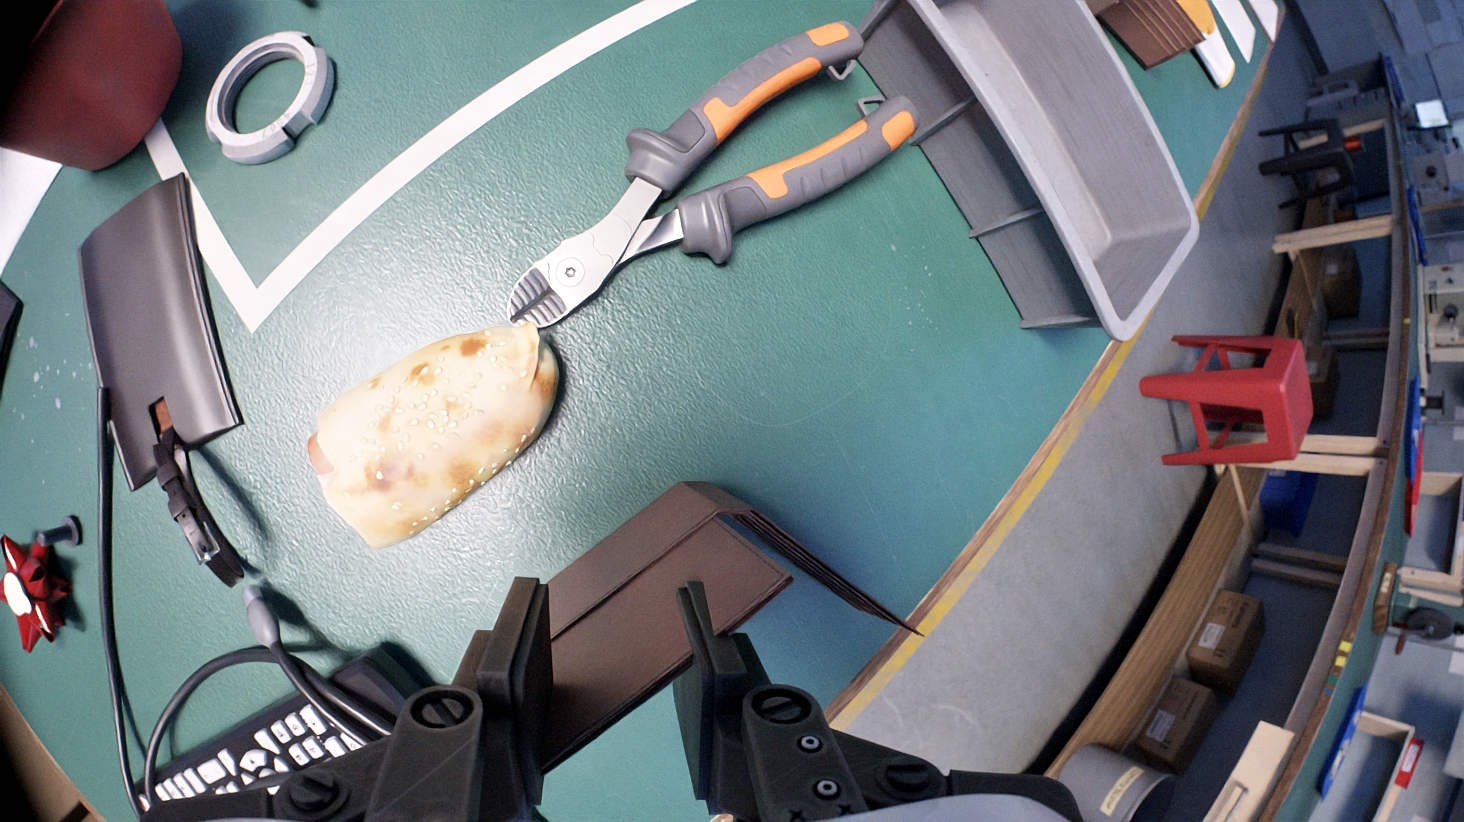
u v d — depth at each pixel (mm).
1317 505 1613
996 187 222
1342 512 1492
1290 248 1890
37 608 77
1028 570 1291
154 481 124
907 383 244
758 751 64
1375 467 981
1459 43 1511
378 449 137
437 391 146
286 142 136
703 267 208
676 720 209
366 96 152
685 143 182
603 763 197
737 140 211
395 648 166
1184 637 1458
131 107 90
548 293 186
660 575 131
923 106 221
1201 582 1478
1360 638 799
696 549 133
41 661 84
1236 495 1560
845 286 231
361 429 136
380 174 158
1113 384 1404
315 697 130
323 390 155
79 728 91
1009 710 1301
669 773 208
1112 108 241
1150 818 1088
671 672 89
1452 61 1686
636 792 202
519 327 165
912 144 241
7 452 80
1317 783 823
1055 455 1310
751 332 216
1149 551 1521
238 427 141
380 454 137
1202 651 1420
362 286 159
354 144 153
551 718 93
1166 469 1540
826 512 231
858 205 233
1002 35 258
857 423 235
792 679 228
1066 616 1365
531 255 183
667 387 204
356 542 161
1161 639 1392
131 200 105
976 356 260
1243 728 1290
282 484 149
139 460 117
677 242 203
